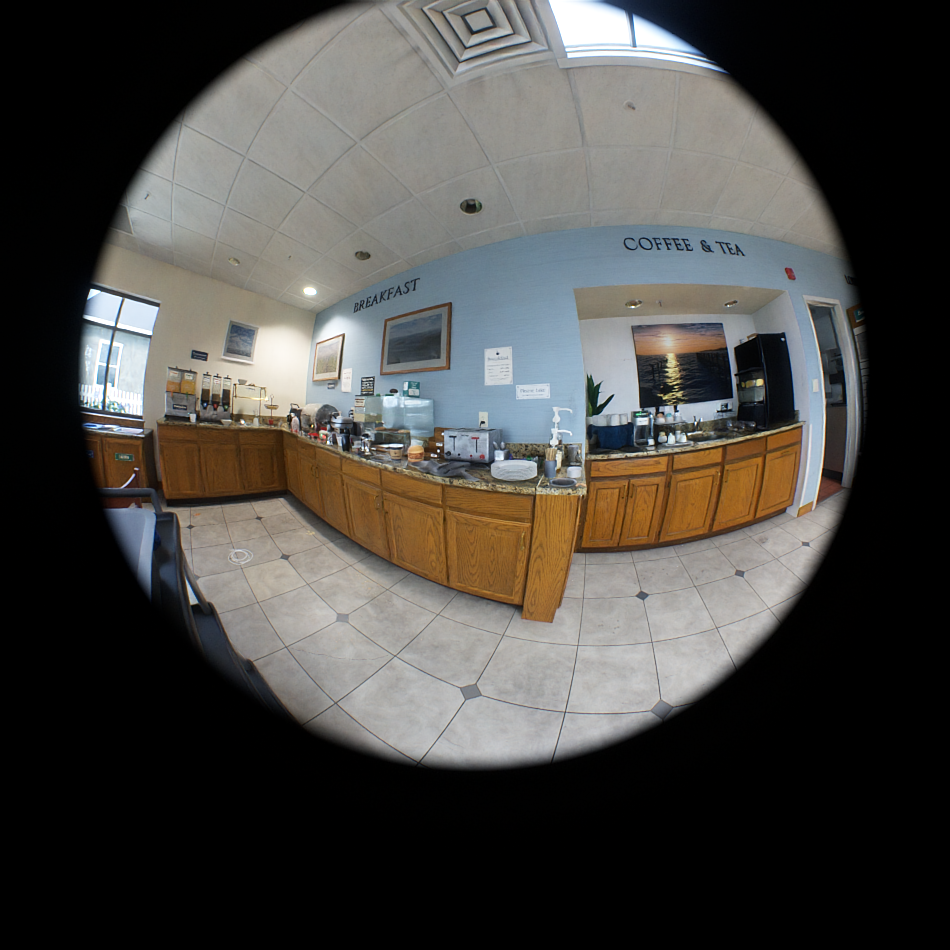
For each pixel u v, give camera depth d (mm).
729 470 861
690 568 672
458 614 815
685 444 1150
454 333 1932
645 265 1311
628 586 800
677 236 1169
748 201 477
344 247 1760
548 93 473
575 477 969
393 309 2306
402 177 1100
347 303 2762
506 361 1704
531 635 613
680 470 1099
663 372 1700
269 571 709
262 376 2308
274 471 1891
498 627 702
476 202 1496
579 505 827
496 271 1848
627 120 489
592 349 2081
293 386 2801
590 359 2079
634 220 1299
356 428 2092
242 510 1240
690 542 933
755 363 957
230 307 1770
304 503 1785
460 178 1159
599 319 2078
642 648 300
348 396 2453
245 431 1635
